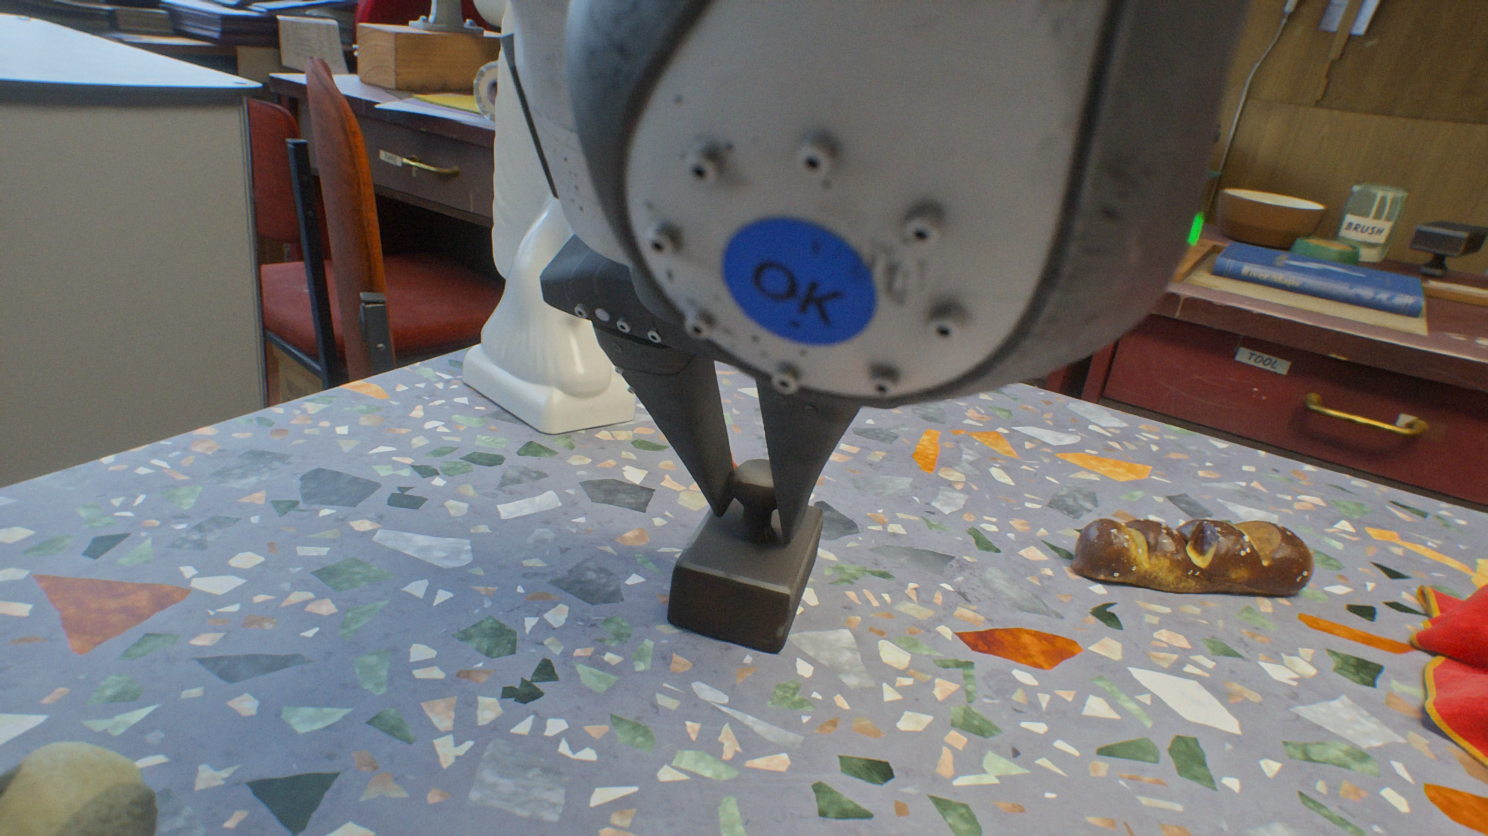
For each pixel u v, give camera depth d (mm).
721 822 350
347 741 364
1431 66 3410
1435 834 395
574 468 583
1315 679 480
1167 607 524
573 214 295
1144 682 459
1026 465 671
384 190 1771
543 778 359
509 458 585
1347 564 596
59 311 932
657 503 556
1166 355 1160
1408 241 3537
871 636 464
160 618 415
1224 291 1140
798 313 146
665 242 146
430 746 367
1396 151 3501
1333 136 3579
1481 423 1026
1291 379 1100
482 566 478
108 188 931
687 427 415
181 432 1066
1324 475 721
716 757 379
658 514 545
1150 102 118
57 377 949
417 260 1988
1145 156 123
